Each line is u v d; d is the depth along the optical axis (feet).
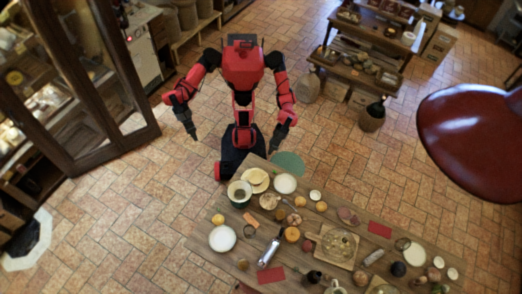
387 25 9.876
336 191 8.871
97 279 6.880
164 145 9.283
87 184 8.285
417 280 5.022
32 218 7.529
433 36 12.120
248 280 4.944
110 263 7.136
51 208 7.756
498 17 15.337
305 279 4.580
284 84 5.696
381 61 11.264
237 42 5.060
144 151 9.089
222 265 5.046
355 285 5.033
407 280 5.137
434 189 9.210
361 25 9.666
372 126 9.749
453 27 12.470
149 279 7.036
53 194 7.995
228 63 5.342
